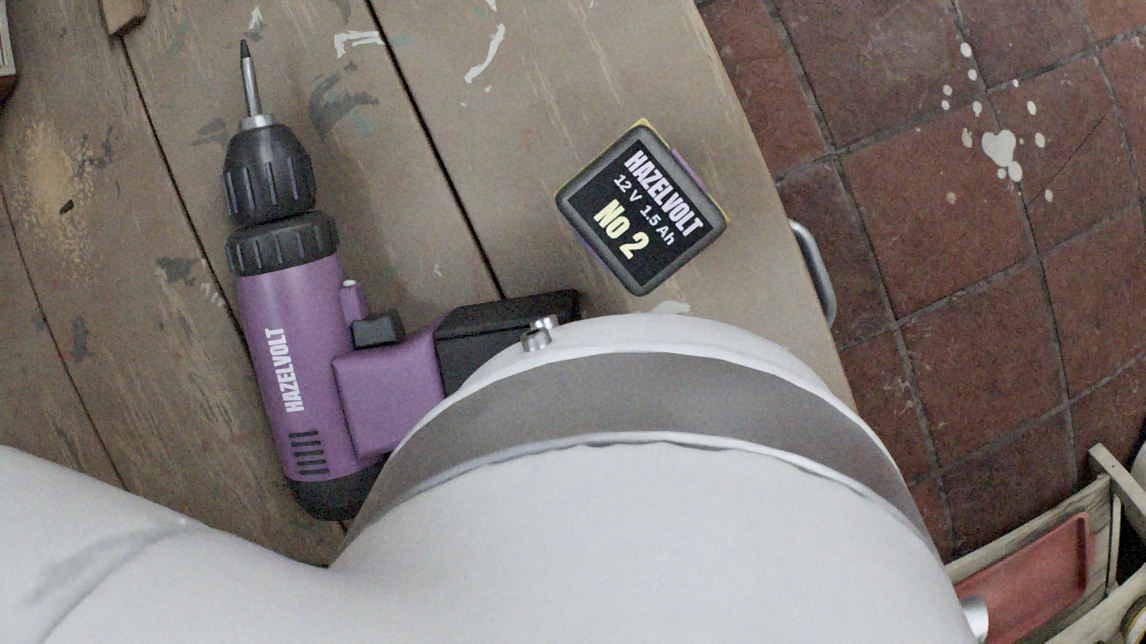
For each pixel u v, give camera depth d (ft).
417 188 1.307
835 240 4.045
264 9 1.270
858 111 3.876
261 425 1.450
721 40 3.893
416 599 0.166
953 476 4.239
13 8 1.331
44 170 1.398
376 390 1.216
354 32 1.261
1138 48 3.451
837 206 4.005
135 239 1.401
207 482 1.501
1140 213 3.708
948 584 0.215
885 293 4.075
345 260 1.352
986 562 3.890
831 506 0.207
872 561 0.187
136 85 1.341
